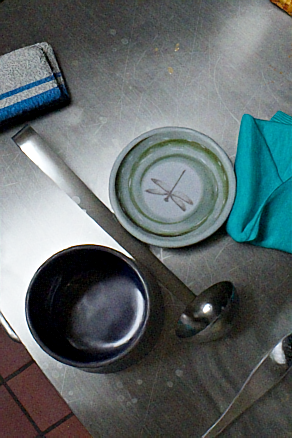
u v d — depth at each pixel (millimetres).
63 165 395
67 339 324
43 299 323
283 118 413
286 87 433
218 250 360
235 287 341
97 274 352
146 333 272
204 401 294
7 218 396
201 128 422
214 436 268
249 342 315
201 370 308
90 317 334
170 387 303
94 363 259
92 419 295
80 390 309
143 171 397
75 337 326
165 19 494
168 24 490
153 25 491
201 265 355
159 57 469
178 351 318
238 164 379
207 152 393
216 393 296
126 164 395
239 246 359
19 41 500
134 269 291
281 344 306
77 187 385
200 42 473
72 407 301
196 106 435
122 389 306
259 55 456
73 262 341
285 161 387
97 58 477
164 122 430
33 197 404
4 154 431
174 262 359
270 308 327
